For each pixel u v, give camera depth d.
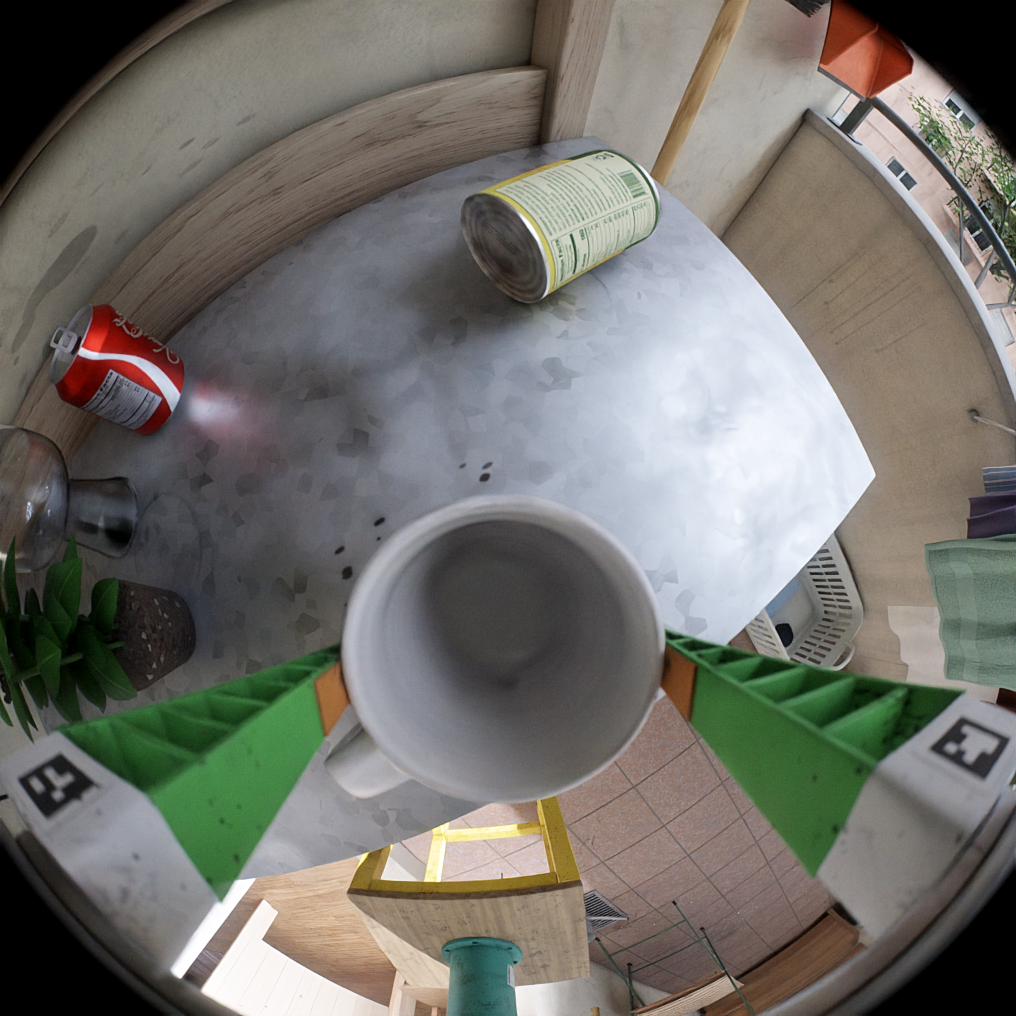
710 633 0.213
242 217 0.180
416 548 0.109
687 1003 0.435
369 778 0.100
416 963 0.313
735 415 0.229
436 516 0.099
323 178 0.195
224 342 0.214
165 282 0.174
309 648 0.199
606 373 0.226
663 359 0.229
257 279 0.221
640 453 0.221
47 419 0.147
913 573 0.658
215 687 0.064
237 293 0.219
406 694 0.126
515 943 0.333
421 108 0.174
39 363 0.119
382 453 0.213
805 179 0.405
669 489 0.220
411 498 0.211
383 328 0.221
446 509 0.099
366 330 0.220
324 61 0.102
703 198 0.521
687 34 0.134
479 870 0.948
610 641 0.137
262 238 0.211
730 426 0.228
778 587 0.219
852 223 0.388
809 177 0.393
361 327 0.220
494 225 0.179
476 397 0.219
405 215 0.232
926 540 0.585
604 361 0.226
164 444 0.204
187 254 0.170
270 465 0.208
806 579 1.099
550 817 0.537
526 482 0.216
